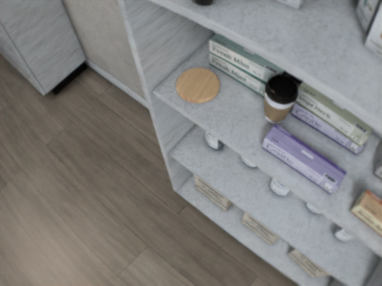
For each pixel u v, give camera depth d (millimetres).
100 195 1445
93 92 1754
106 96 1729
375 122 313
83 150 1575
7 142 1654
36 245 1343
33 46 1446
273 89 573
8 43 1334
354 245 788
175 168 1159
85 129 1637
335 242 804
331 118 572
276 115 614
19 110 1759
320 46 368
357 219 529
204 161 990
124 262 1276
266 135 598
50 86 1694
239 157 983
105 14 1204
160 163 1496
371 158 587
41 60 1539
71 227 1377
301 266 1084
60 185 1490
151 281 1224
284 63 367
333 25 386
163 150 998
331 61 354
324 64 353
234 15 409
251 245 1174
